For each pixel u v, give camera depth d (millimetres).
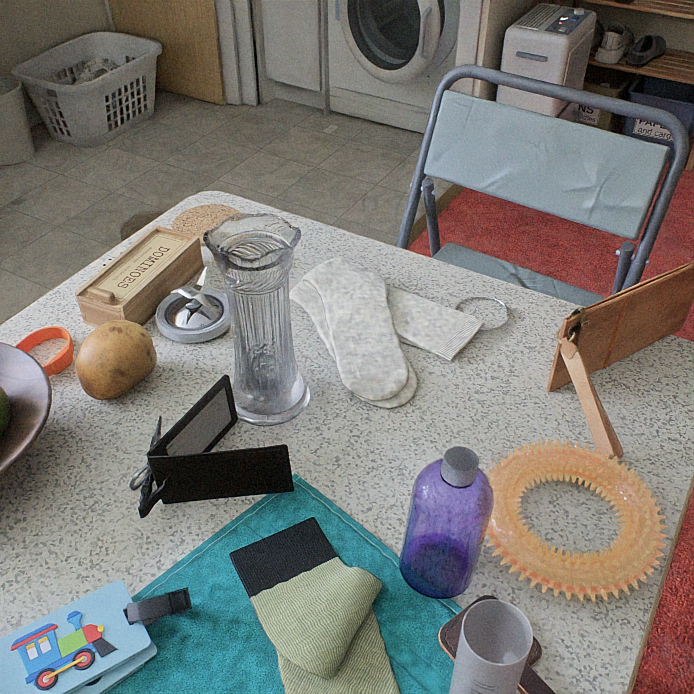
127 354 747
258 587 611
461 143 1306
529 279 1400
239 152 2780
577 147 1207
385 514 673
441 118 1315
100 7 3049
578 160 1211
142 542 651
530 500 685
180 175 2649
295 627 570
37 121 2953
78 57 2947
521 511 676
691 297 832
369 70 2719
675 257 2275
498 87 2461
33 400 712
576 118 2559
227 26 2862
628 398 783
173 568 627
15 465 715
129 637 569
